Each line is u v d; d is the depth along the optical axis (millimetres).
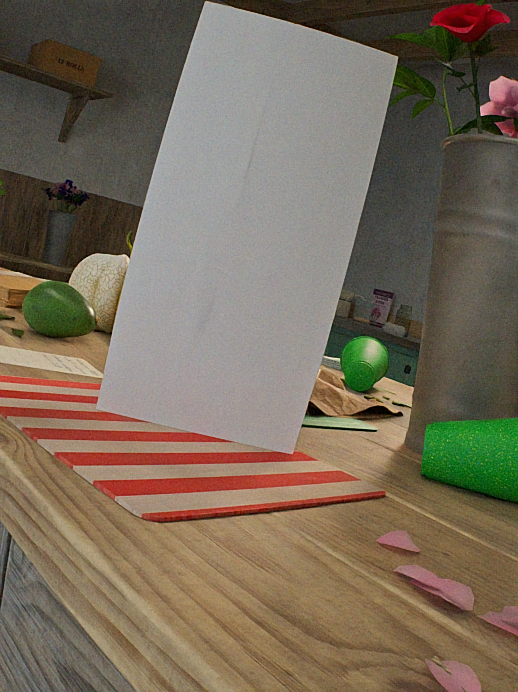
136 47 3608
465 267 695
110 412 563
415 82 787
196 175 542
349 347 1187
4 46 3178
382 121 558
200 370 562
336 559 377
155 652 261
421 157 4493
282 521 422
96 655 357
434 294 733
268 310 559
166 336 556
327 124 546
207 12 535
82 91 3330
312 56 538
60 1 3288
